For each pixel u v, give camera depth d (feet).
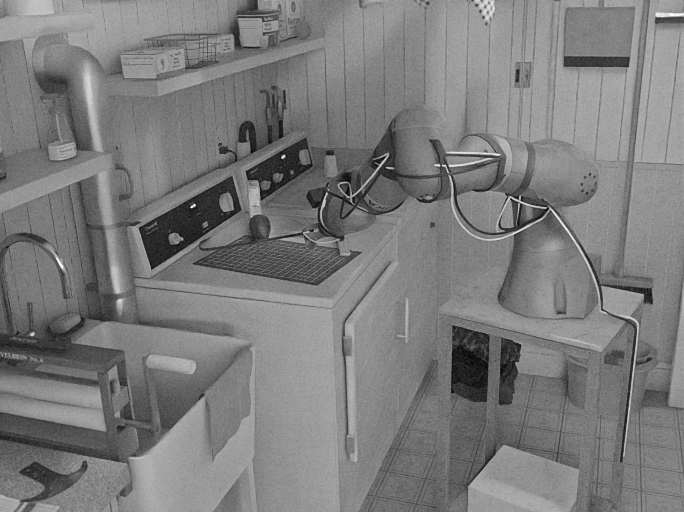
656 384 11.173
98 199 7.027
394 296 8.893
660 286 10.735
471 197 11.165
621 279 10.555
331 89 11.287
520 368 11.773
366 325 7.903
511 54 10.347
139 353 7.234
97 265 7.316
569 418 10.604
